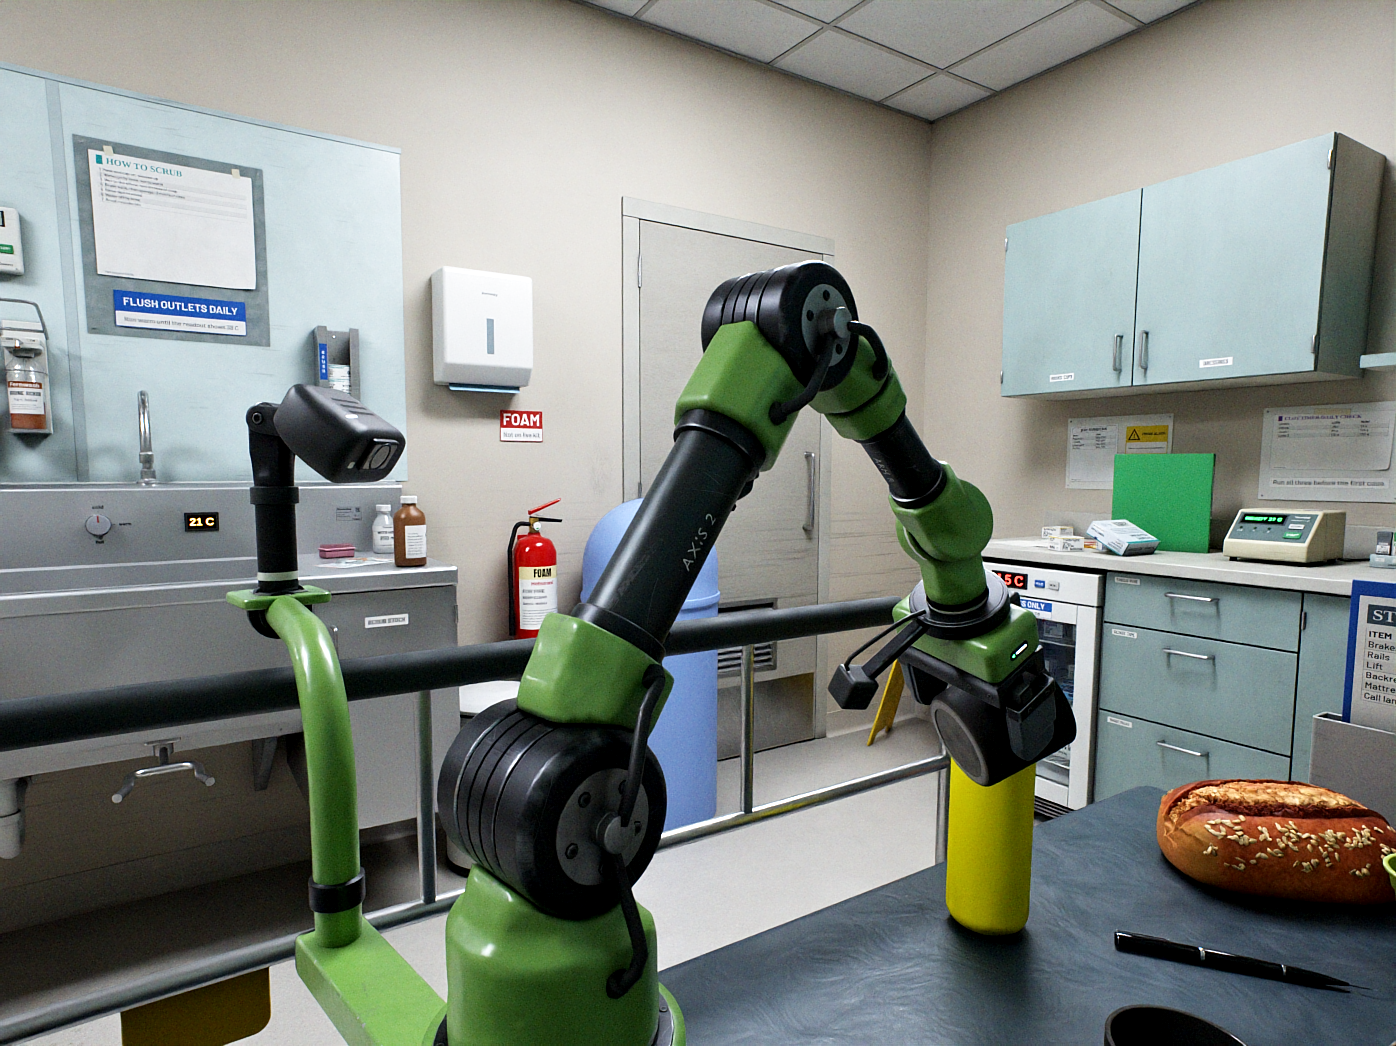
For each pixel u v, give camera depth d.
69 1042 1.700
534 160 2.707
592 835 0.324
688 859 2.488
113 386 2.139
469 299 2.497
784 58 3.118
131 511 2.110
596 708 0.338
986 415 3.536
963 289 3.600
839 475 3.563
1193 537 2.642
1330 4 2.469
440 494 2.630
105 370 2.127
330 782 0.468
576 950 0.324
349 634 1.932
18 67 1.991
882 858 2.494
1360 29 2.414
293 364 2.365
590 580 2.663
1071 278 2.822
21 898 2.126
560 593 2.889
